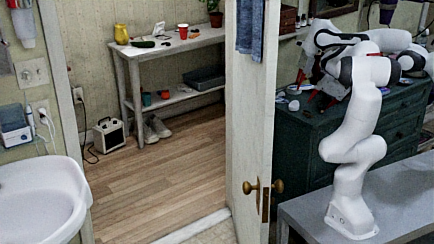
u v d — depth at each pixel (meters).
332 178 2.696
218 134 3.956
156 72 3.982
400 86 2.793
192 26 3.992
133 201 3.164
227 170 2.978
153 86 4.016
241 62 2.199
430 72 2.166
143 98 3.659
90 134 3.809
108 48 3.642
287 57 2.771
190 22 4.004
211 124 4.115
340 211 1.936
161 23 3.673
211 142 3.840
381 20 2.972
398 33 2.211
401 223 1.992
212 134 3.957
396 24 3.300
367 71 1.681
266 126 1.695
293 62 2.818
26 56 1.876
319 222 1.992
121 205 3.129
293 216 2.025
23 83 1.902
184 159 3.615
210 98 4.436
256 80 1.806
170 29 3.911
